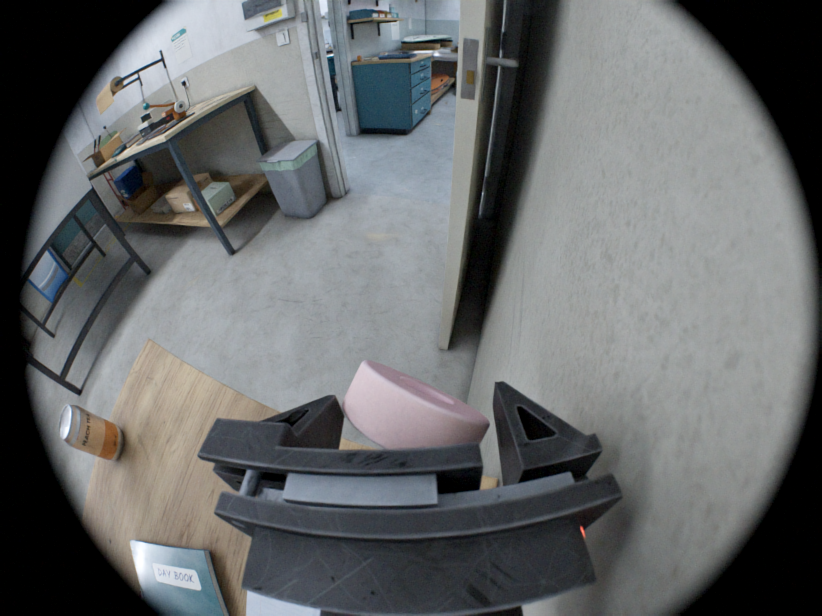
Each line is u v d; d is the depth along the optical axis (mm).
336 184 1743
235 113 1359
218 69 1062
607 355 130
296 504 53
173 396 304
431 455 64
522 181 666
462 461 62
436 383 1093
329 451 67
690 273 72
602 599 52
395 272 1425
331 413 112
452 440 101
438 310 1290
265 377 1101
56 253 1440
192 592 140
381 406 103
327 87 1242
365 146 2364
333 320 1266
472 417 110
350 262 1473
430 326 1243
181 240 1711
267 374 1109
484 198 1574
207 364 1125
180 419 286
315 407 105
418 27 2948
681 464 55
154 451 252
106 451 203
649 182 103
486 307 1204
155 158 1769
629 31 89
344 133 2625
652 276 99
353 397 114
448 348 1180
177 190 1439
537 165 458
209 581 157
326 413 107
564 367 190
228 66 1052
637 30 79
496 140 1243
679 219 80
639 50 86
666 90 73
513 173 995
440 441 100
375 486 60
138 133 1016
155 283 1457
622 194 133
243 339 1208
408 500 56
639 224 113
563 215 261
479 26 277
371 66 1939
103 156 1009
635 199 118
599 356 139
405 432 98
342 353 1171
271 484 68
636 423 88
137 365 327
